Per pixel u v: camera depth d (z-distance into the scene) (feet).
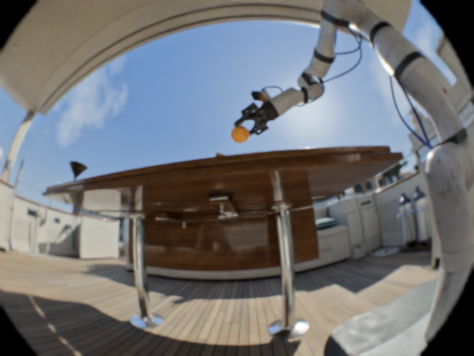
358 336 0.380
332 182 1.254
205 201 1.590
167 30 2.844
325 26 0.658
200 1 2.049
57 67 2.069
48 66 1.750
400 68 0.302
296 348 1.085
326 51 0.869
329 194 1.884
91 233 6.074
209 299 3.298
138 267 2.250
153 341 1.297
